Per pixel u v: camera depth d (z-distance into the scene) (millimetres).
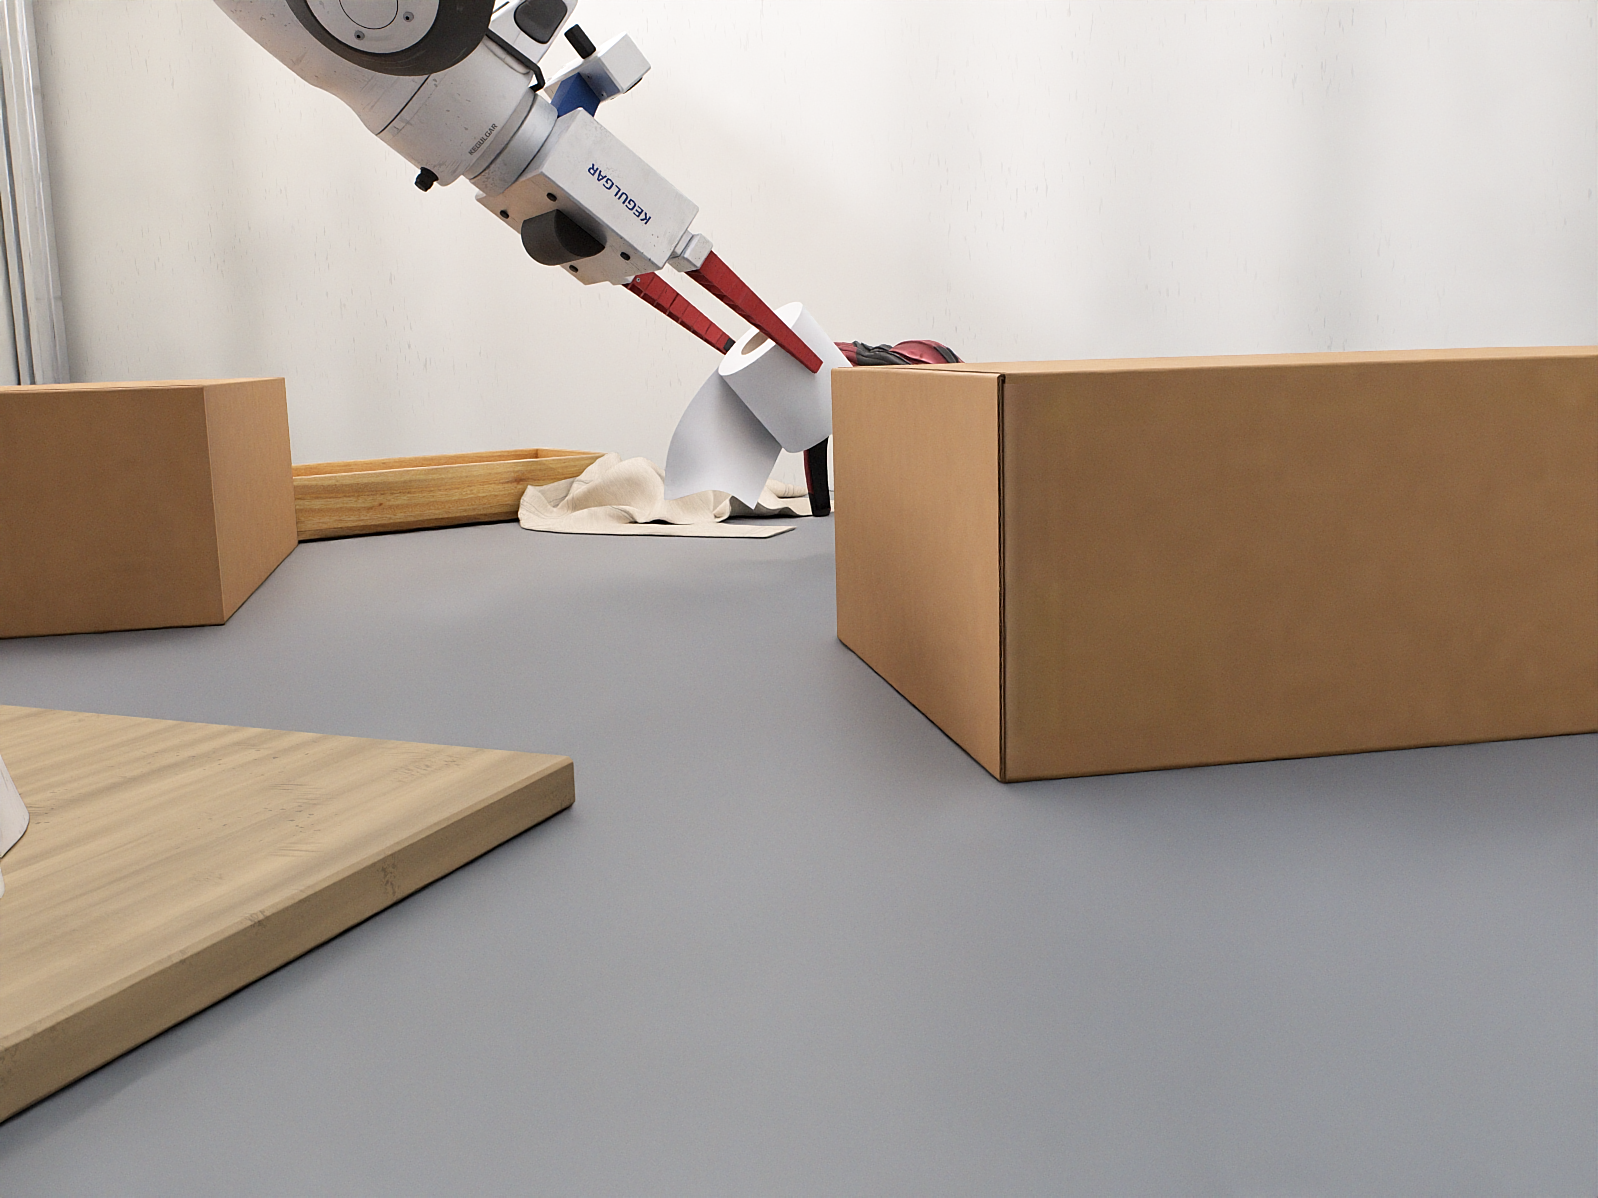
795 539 1098
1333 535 481
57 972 306
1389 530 484
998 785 472
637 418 1547
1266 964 332
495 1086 287
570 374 1560
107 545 787
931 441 529
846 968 337
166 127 1719
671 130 1483
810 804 459
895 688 605
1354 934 346
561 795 455
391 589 916
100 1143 269
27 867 372
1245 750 487
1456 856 396
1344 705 491
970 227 1381
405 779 441
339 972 342
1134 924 357
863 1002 319
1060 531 464
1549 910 357
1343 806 441
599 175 825
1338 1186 244
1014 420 456
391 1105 280
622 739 543
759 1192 248
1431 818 427
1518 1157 251
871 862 405
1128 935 350
